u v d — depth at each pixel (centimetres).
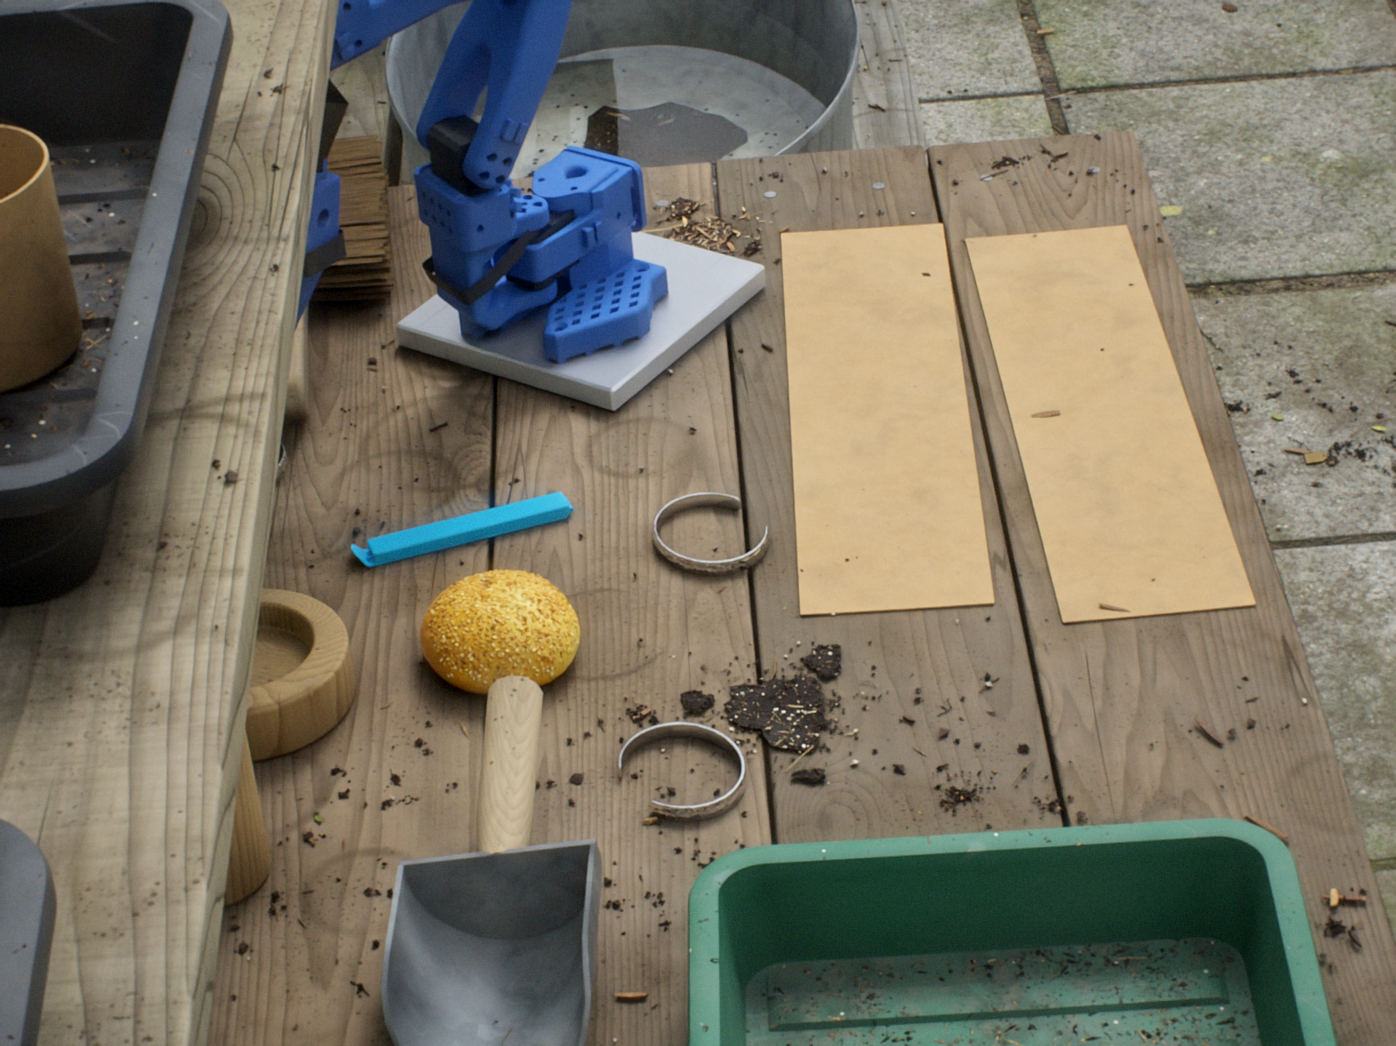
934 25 393.9
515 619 144.7
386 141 270.3
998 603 148.8
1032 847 126.8
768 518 155.9
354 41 151.7
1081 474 156.8
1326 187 353.5
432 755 142.4
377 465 162.2
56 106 105.2
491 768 132.5
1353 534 298.2
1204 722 139.9
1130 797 136.6
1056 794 137.4
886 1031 125.6
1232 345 326.9
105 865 75.2
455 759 142.0
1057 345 166.9
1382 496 302.8
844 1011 126.3
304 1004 129.4
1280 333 328.2
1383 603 288.9
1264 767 137.6
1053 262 173.9
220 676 81.1
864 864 127.2
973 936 128.7
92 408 92.0
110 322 95.8
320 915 133.9
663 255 174.9
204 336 95.2
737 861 127.3
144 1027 70.4
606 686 145.7
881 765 139.6
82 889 74.5
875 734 141.4
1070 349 166.5
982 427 163.6
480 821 130.7
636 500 158.0
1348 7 390.9
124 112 105.3
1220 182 356.0
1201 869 127.2
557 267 166.4
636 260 171.1
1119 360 165.3
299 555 156.1
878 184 182.8
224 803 78.0
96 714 80.1
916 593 149.7
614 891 134.0
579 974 126.9
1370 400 316.7
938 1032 125.3
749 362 167.9
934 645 146.5
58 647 82.6
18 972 65.5
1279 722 140.0
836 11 241.0
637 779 140.0
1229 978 126.6
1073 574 150.0
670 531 155.6
